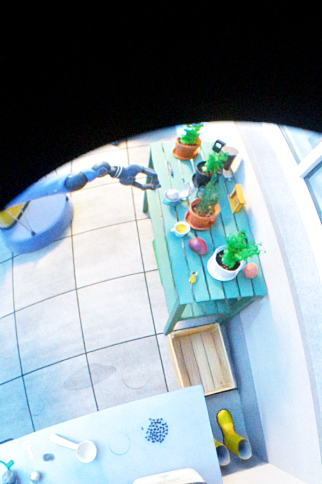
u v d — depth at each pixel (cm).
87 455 101.6
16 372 151.1
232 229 105.4
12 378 151.0
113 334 165.8
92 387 169.5
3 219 94.2
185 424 110.2
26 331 146.9
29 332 147.8
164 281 135.3
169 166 86.4
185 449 112.3
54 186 56.8
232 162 87.9
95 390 170.5
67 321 154.5
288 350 121.0
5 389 150.8
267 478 157.7
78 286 150.6
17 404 155.9
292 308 106.6
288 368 126.0
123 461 106.4
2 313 137.3
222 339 168.0
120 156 124.8
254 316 140.5
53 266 140.7
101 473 104.9
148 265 160.4
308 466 134.5
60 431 97.1
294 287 93.8
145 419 105.6
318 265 92.4
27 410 159.0
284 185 80.9
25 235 113.6
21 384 154.0
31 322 146.5
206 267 107.3
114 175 64.4
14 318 141.5
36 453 95.7
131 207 144.0
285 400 138.1
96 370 167.9
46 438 95.9
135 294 163.3
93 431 100.9
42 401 161.2
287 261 90.8
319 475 126.9
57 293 147.2
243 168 89.6
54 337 154.3
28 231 113.4
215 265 98.9
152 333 172.8
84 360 164.1
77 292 151.5
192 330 164.3
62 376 162.0
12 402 154.4
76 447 96.4
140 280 161.8
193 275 105.5
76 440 99.6
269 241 101.3
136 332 169.7
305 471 138.7
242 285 113.4
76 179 56.7
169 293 137.8
